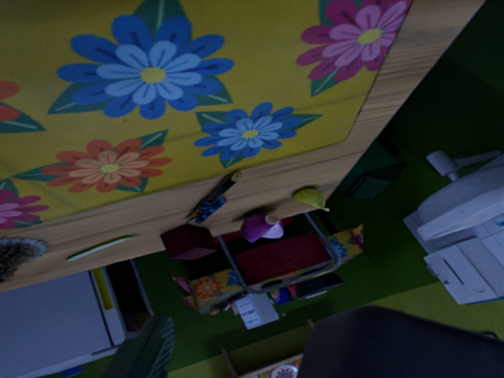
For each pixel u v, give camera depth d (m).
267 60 0.298
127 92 0.281
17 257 0.486
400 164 1.893
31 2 0.196
